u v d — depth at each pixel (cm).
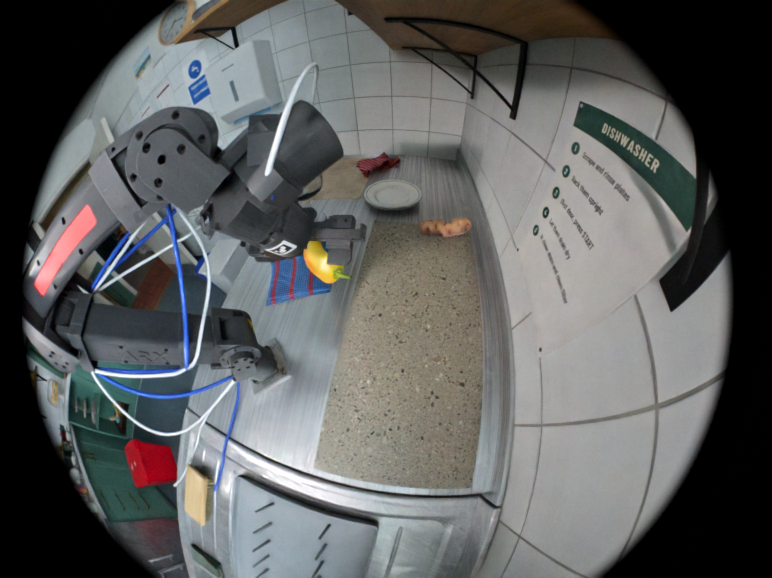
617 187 7.0
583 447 8.3
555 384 15.6
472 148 51.2
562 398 13.8
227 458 23.8
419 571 12.2
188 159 6.0
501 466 18.6
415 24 12.7
